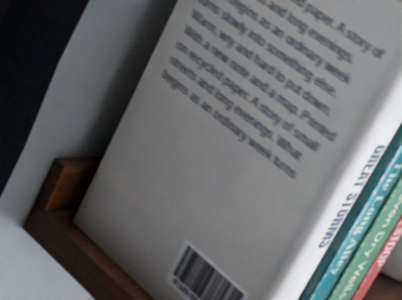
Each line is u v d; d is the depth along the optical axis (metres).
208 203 0.648
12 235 0.723
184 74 0.657
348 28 0.588
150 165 0.675
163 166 0.668
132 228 0.685
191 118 0.654
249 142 0.629
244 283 0.633
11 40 0.559
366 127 0.582
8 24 0.556
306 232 0.606
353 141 0.587
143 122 0.678
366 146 0.588
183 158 0.659
